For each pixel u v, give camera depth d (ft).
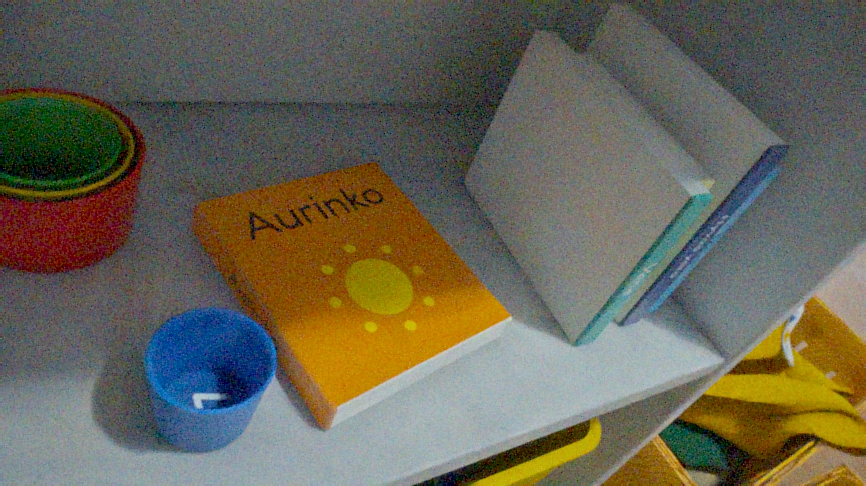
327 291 1.085
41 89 1.036
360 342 1.035
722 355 1.436
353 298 1.094
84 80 1.267
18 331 0.919
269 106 1.491
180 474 0.860
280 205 1.188
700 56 1.402
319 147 1.450
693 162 1.150
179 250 1.116
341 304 1.076
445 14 1.556
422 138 1.619
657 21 1.483
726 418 2.398
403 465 0.982
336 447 0.964
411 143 1.587
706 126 1.156
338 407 0.942
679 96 1.196
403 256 1.207
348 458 0.959
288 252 1.115
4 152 1.013
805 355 2.871
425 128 1.656
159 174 1.224
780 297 1.311
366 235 1.212
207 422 0.813
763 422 2.363
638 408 1.656
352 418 1.007
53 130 1.047
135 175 0.979
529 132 1.329
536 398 1.163
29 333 0.922
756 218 1.335
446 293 1.179
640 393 1.283
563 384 1.209
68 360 0.915
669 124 1.220
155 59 1.302
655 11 1.484
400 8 1.484
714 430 2.444
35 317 0.942
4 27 1.131
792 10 1.230
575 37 1.697
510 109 1.371
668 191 1.062
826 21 1.182
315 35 1.433
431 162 1.560
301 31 1.409
